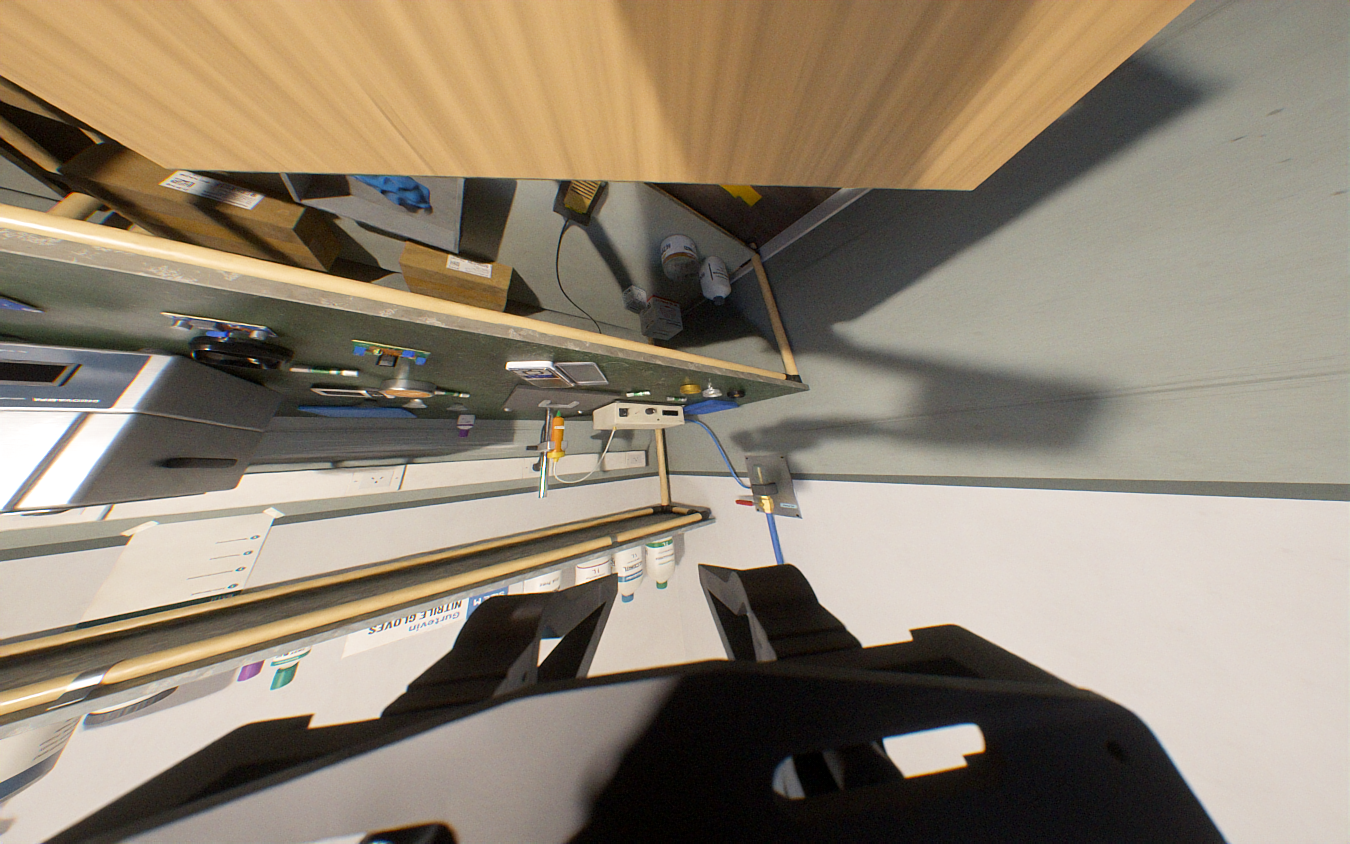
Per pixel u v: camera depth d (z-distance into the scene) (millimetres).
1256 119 351
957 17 108
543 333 329
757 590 76
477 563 637
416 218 670
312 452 643
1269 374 322
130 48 102
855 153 157
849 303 711
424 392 432
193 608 462
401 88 117
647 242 804
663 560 823
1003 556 451
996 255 515
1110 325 409
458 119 129
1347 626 276
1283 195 331
